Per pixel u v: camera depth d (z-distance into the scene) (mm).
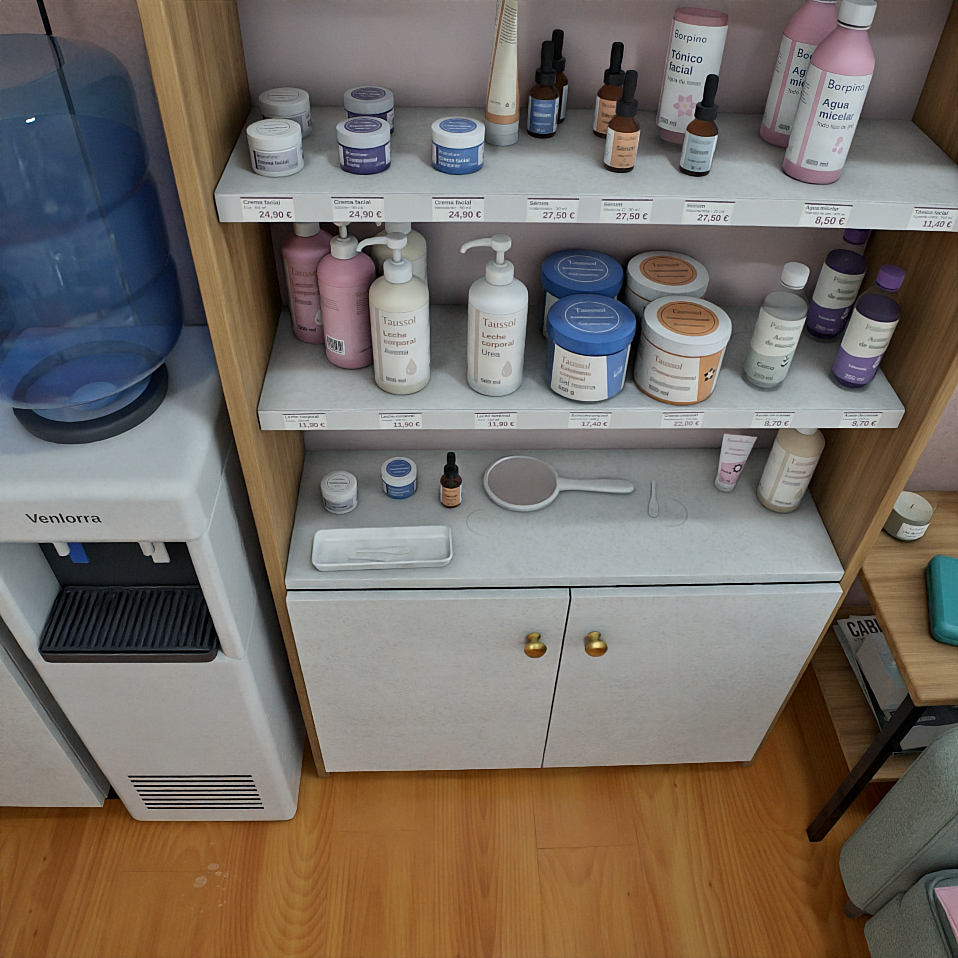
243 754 1339
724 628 1271
